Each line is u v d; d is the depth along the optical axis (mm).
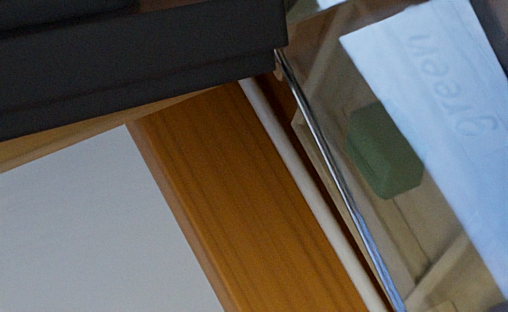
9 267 576
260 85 503
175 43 115
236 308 470
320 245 482
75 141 430
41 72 104
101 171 596
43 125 106
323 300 474
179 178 484
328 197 489
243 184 487
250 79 491
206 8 118
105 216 590
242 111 498
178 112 495
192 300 582
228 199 484
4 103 101
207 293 584
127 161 599
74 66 106
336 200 434
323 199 477
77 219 589
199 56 117
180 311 580
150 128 491
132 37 111
